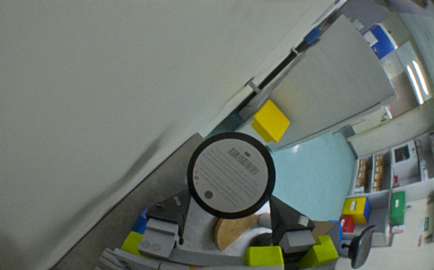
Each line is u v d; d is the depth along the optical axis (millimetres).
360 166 2064
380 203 1318
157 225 99
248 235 374
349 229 1444
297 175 1627
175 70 77
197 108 197
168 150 297
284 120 1115
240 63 167
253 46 144
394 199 994
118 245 269
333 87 751
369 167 2059
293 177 1598
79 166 66
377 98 550
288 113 1142
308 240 85
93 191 113
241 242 362
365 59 496
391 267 498
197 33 61
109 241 265
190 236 332
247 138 141
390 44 416
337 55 614
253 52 166
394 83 2332
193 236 334
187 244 322
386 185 1475
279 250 77
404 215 757
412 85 1724
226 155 142
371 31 484
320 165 1821
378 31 440
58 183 56
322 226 983
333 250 71
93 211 167
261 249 79
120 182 178
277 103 1159
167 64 66
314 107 941
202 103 195
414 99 1886
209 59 97
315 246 79
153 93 79
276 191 1472
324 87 799
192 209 356
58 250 132
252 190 132
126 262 77
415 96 1804
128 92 60
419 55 526
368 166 2056
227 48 102
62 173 55
